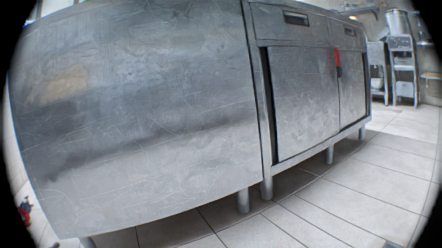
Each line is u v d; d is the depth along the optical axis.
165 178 0.605
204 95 0.628
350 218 0.617
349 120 1.101
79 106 0.457
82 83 0.452
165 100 0.575
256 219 0.766
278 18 0.718
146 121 0.557
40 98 0.386
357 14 2.579
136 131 0.547
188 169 0.637
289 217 0.735
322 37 0.855
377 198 0.661
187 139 0.622
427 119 1.308
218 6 0.601
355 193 0.755
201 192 0.669
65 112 0.436
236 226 0.742
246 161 0.735
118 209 0.542
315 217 0.693
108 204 0.525
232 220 0.784
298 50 0.791
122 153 0.534
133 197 0.563
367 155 1.059
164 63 0.557
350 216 0.628
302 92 0.829
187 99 0.605
